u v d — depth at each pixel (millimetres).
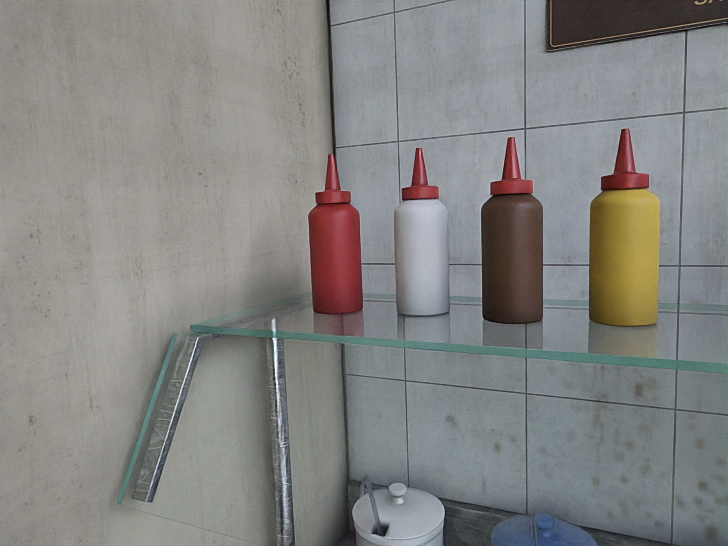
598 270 513
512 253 523
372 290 911
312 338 529
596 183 742
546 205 774
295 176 814
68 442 483
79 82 487
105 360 516
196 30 621
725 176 677
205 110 636
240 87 694
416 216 577
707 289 700
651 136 707
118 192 527
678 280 713
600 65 723
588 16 718
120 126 528
